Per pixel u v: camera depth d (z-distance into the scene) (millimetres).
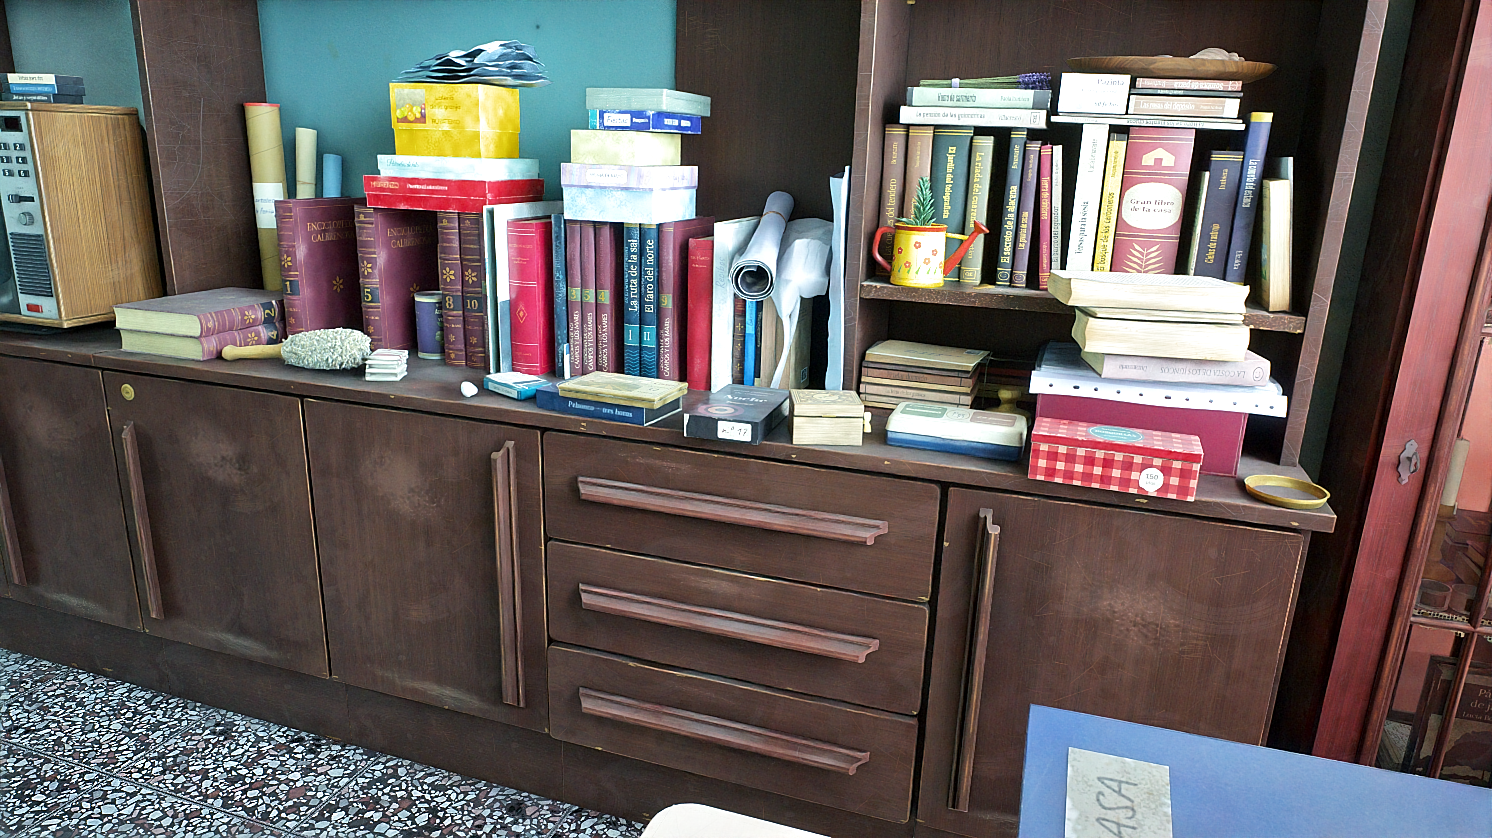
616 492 1391
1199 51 1400
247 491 1658
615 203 1465
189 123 1811
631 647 1476
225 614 1758
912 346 1484
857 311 1403
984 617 1245
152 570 1780
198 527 1722
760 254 1360
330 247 1804
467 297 1633
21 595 1946
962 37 1500
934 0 1500
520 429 1439
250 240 1980
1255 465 1266
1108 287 1166
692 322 1538
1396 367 1242
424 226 1791
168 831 1548
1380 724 1347
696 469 1359
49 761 1708
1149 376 1173
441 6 1795
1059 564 1223
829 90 1588
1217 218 1288
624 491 1394
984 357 1550
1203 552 1160
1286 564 1133
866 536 1272
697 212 1717
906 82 1545
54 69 2149
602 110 1444
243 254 1968
